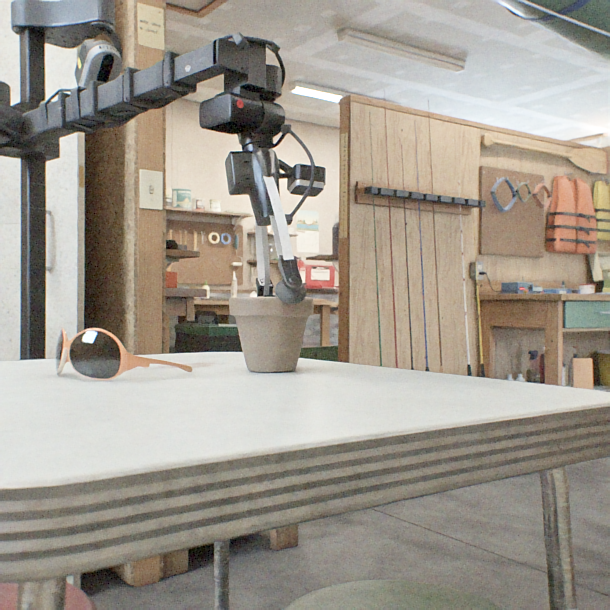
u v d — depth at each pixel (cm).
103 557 38.3
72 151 202.2
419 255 430.1
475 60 580.9
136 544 39.4
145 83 103.0
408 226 424.8
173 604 200.1
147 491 39.7
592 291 479.5
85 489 37.7
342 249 404.0
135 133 211.3
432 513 286.8
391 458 50.9
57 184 203.6
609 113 743.0
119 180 220.2
